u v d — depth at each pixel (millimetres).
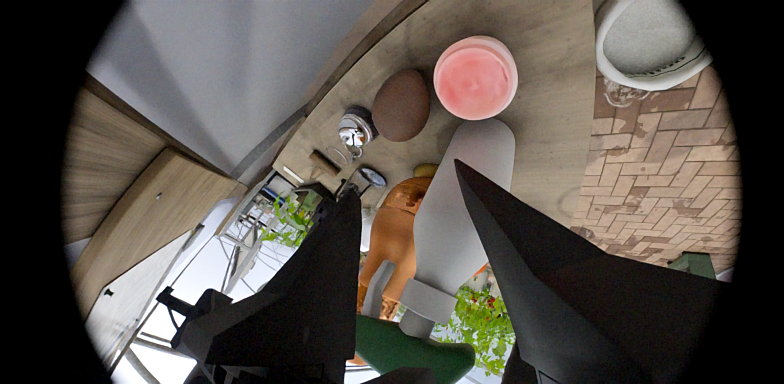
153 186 92
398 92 130
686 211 528
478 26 96
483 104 113
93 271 51
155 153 86
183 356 442
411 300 96
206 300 108
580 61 79
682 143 388
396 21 366
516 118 141
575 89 94
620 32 235
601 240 1170
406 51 136
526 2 70
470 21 95
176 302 93
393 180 356
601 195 879
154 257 172
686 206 515
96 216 51
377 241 202
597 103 552
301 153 475
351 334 65
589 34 64
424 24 110
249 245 1296
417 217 125
